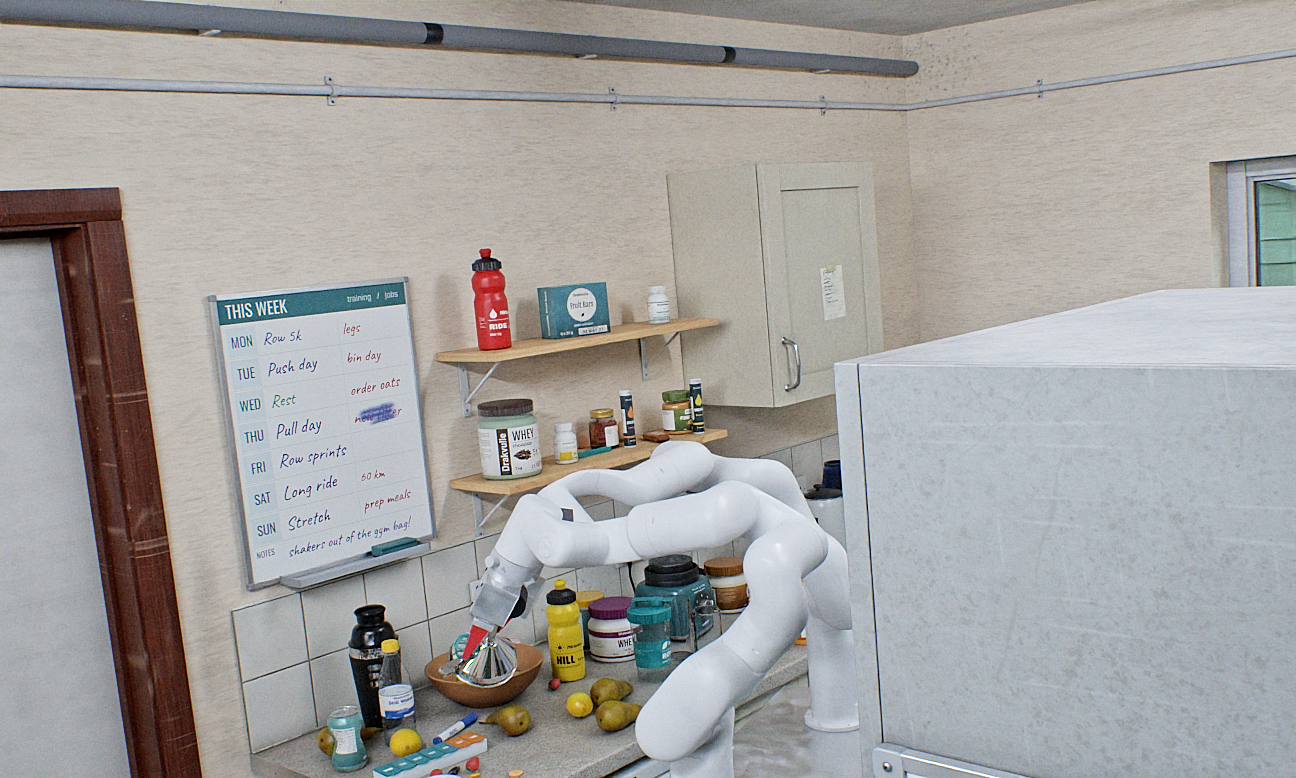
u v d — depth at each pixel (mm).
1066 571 824
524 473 2848
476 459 2961
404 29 2693
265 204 2549
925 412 874
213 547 2487
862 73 4074
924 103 4198
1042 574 835
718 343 3381
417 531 2829
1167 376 761
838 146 3988
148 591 2379
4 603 2309
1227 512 751
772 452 3767
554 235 3122
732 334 3346
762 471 2367
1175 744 794
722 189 3292
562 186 3137
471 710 2693
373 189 2735
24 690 2338
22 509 2327
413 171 2810
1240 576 752
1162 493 774
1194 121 3672
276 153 2564
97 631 2434
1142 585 792
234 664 2526
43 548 2356
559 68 3119
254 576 2540
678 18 3430
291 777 2458
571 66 3148
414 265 2819
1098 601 813
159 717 2407
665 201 3412
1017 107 4014
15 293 2308
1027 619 848
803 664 2853
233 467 2497
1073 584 822
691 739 1833
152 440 2374
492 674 2378
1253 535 743
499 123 2985
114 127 2324
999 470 844
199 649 2471
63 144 2258
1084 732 833
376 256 2745
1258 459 734
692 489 2475
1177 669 786
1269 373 723
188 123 2427
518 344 2920
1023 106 4001
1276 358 755
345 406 2685
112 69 2318
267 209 2553
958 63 4122
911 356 918
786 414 3828
